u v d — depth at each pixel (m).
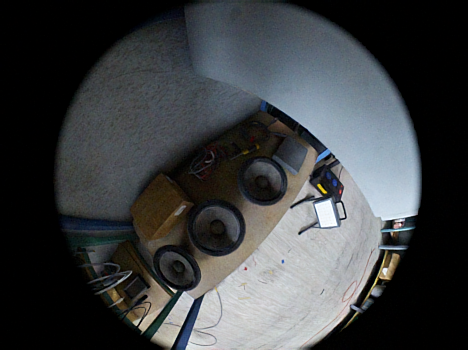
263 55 0.078
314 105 0.092
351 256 0.516
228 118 0.531
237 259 0.385
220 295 0.445
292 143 0.546
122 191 0.274
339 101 0.065
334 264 0.510
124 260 0.298
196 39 0.086
